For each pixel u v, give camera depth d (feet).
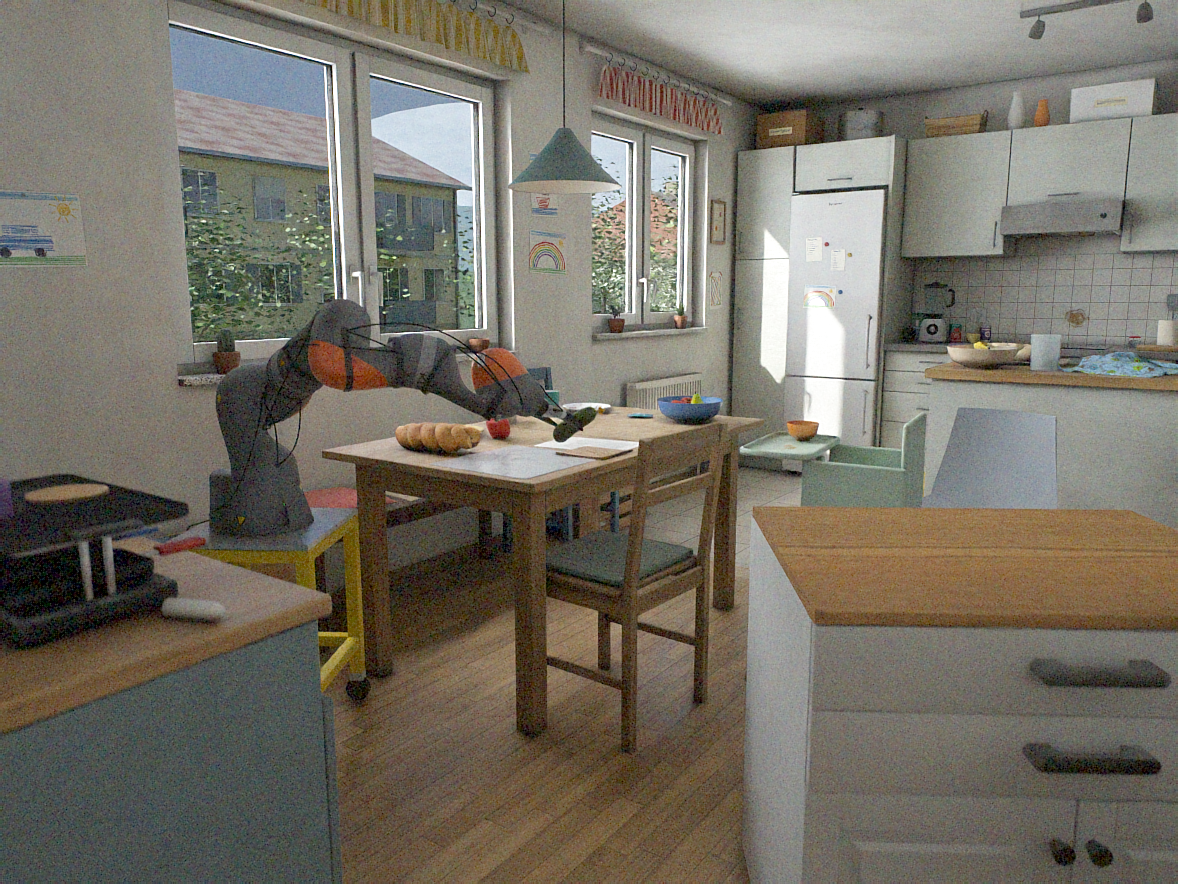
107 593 3.120
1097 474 10.902
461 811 6.789
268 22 10.134
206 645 3.027
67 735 2.672
